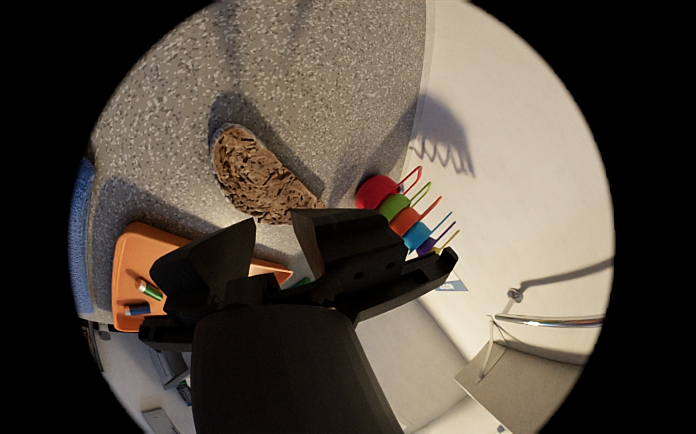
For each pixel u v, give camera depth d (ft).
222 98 0.200
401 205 0.807
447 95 0.430
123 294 0.213
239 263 0.266
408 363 3.282
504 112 0.265
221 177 0.329
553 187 0.232
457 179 0.766
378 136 0.654
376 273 0.176
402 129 0.701
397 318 3.694
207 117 0.212
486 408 0.519
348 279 0.165
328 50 0.221
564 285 0.261
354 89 0.379
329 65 0.268
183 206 0.325
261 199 0.493
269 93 0.264
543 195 0.302
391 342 3.536
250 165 0.369
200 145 0.251
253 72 0.192
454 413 2.158
